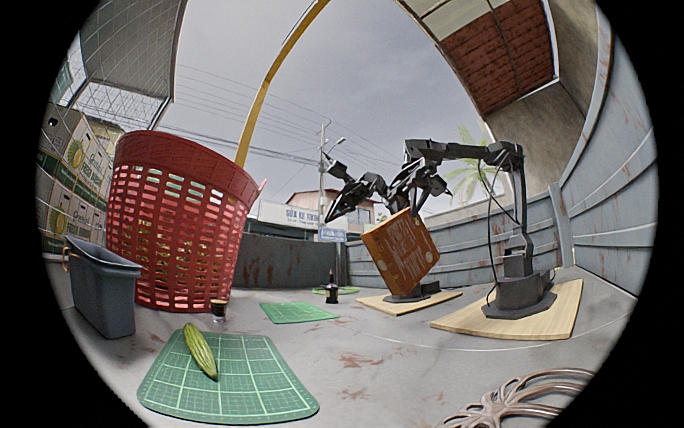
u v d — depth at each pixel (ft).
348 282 4.692
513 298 0.876
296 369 0.665
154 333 0.499
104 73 1.193
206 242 1.448
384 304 2.119
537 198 1.924
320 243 4.815
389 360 0.763
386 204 2.708
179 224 1.218
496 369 0.382
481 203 9.630
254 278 3.436
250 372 0.536
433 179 1.455
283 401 0.372
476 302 1.421
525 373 0.245
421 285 2.441
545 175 6.618
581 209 0.891
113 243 0.759
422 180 1.248
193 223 1.342
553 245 1.554
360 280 4.398
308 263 4.396
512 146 1.301
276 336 1.104
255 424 0.204
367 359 0.803
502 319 0.817
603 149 0.386
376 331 1.280
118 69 1.439
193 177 1.372
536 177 7.074
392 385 0.511
